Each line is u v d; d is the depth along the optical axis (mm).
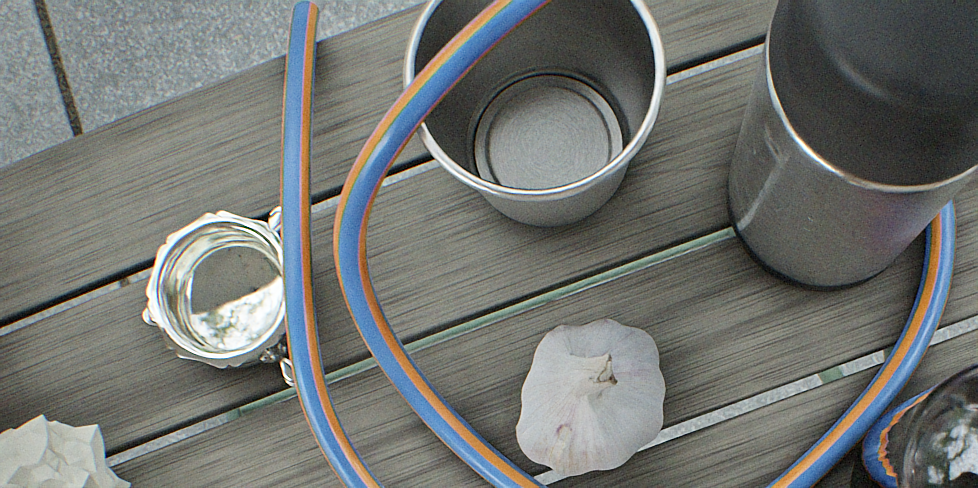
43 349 675
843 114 436
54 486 621
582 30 627
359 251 600
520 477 661
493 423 673
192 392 674
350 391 674
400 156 677
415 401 651
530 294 676
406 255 676
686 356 674
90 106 1284
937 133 425
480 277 675
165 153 677
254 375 674
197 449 673
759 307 675
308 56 661
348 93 678
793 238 589
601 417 628
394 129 556
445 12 576
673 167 677
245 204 677
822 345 674
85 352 675
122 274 679
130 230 676
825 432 673
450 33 594
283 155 640
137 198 677
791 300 675
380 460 673
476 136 677
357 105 678
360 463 651
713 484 673
